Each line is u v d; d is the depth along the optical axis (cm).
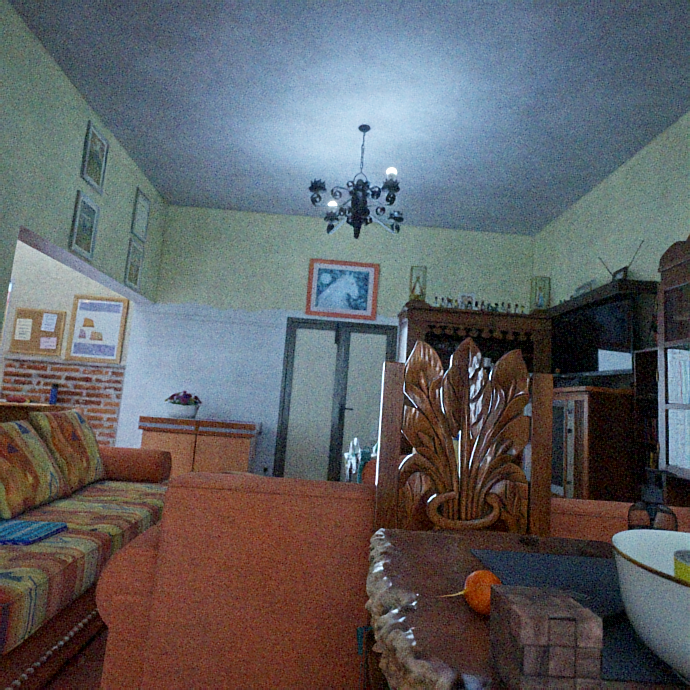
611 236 374.3
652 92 286.9
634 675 48.6
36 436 238.7
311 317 502.2
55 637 159.8
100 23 265.6
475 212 473.7
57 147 308.4
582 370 353.4
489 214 475.9
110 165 379.9
